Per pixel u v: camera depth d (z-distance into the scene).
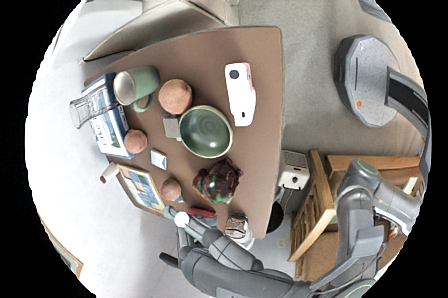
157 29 0.409
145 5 0.226
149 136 0.443
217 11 0.395
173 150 0.445
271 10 0.678
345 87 0.614
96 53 0.361
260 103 0.320
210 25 0.517
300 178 0.929
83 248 0.336
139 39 0.465
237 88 0.257
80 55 0.272
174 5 0.237
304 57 0.792
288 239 1.265
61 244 0.174
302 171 0.929
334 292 0.052
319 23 0.631
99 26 0.174
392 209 0.168
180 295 0.780
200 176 0.418
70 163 0.401
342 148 1.014
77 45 0.182
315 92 0.885
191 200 0.553
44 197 0.188
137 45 0.564
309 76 0.845
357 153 0.990
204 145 0.374
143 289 0.646
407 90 0.274
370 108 0.588
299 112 0.985
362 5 0.111
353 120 0.882
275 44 0.250
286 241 1.250
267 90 0.303
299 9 0.620
